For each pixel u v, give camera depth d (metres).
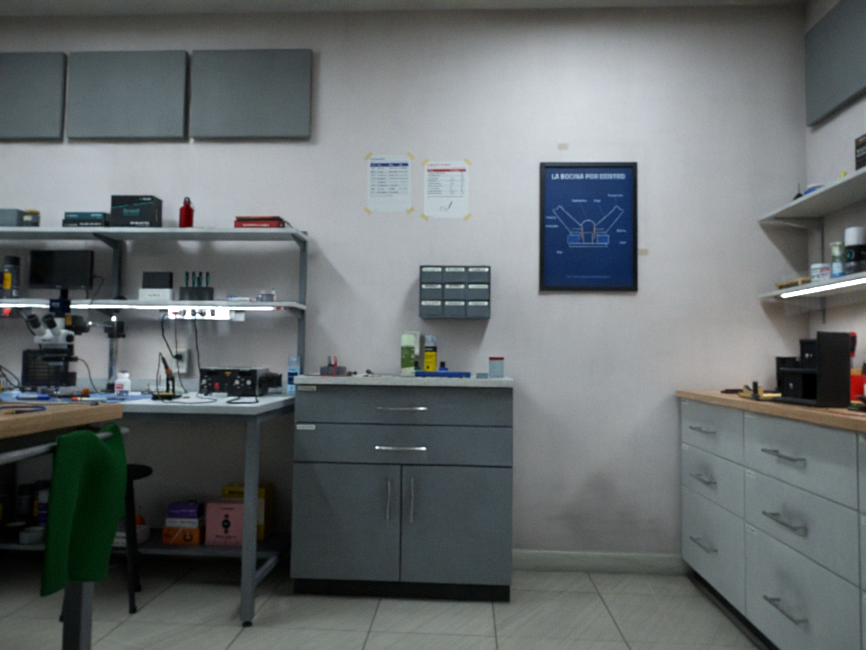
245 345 3.065
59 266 2.941
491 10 3.090
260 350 3.060
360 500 2.553
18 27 3.218
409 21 3.109
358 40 3.118
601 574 2.888
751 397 2.244
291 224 3.086
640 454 2.937
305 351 3.048
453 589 2.565
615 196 3.000
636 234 2.975
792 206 2.645
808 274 2.939
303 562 2.551
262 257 3.085
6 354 3.128
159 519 3.042
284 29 3.142
